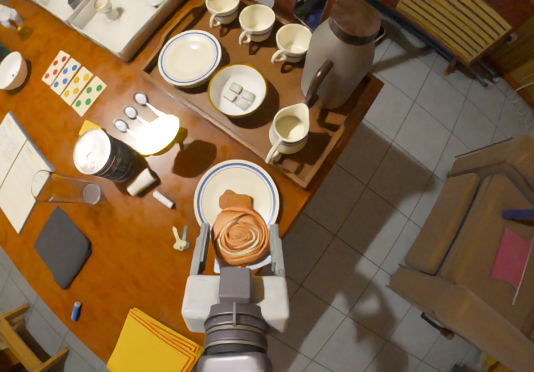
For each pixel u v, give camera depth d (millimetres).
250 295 236
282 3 863
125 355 477
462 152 1338
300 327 1230
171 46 529
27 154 534
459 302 678
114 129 547
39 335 1196
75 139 545
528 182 788
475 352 1194
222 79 526
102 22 581
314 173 507
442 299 759
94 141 432
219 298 234
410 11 1164
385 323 1229
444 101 1374
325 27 358
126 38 573
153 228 522
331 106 524
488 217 839
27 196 521
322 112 544
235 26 569
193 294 252
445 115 1363
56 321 1212
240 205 369
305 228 1289
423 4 1070
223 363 204
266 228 363
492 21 868
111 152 434
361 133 1345
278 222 525
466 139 1347
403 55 1406
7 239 514
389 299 1245
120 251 516
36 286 502
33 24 592
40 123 550
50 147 543
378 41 1394
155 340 486
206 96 548
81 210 525
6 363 949
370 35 319
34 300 1224
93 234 519
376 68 1392
